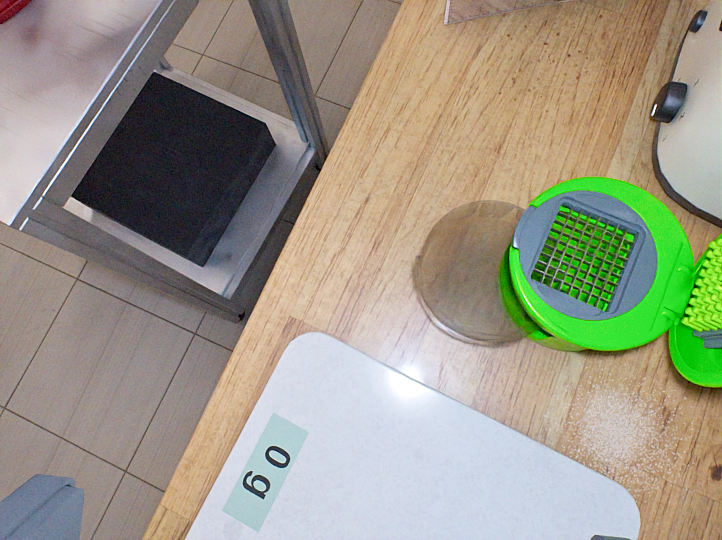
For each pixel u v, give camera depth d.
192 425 1.221
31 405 1.259
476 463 0.305
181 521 0.326
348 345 0.327
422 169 0.369
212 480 0.330
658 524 0.307
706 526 0.305
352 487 0.306
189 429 1.219
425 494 0.303
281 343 0.347
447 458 0.306
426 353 0.339
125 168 1.107
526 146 0.367
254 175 1.173
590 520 0.294
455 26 0.394
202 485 0.330
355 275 0.354
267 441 0.315
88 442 1.229
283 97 1.405
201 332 1.271
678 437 0.317
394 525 0.300
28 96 0.547
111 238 0.670
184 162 1.101
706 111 0.290
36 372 1.277
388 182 0.368
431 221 0.359
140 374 1.258
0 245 1.362
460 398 0.331
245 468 0.313
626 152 0.361
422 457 0.307
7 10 0.564
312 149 1.210
